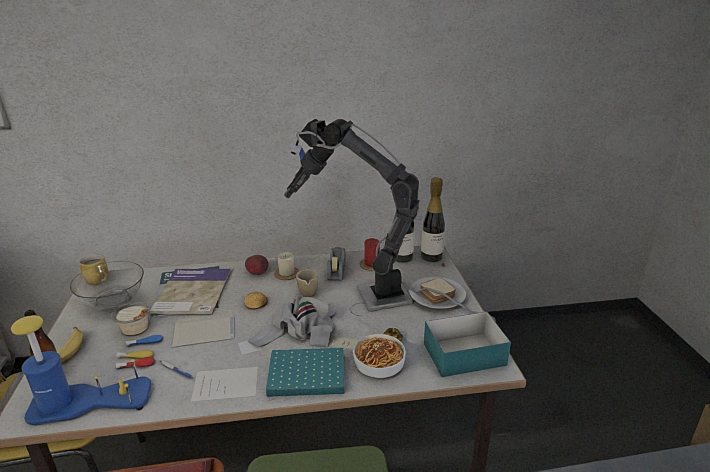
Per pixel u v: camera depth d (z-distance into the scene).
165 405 1.387
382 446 2.162
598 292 2.917
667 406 2.336
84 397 1.391
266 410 1.370
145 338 1.614
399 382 1.452
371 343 1.495
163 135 2.197
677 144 2.561
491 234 2.646
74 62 2.024
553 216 2.649
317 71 2.166
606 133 2.480
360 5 2.075
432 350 1.520
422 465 2.079
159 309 1.755
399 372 1.487
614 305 2.970
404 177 1.589
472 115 2.347
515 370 1.489
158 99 2.129
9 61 1.991
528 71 2.291
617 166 2.570
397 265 2.009
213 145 2.245
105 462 2.109
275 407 1.376
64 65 2.024
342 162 2.361
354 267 1.999
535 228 2.667
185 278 1.926
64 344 1.615
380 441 2.185
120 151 2.202
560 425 2.248
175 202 2.337
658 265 2.784
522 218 2.629
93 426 1.327
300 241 2.512
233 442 2.189
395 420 2.284
